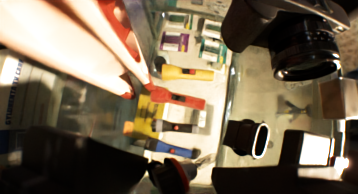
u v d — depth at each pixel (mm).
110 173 51
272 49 99
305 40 70
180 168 79
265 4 70
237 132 90
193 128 344
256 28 82
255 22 77
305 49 70
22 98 74
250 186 54
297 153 90
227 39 114
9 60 59
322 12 63
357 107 95
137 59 95
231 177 72
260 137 82
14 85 66
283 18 78
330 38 63
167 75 340
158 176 73
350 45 459
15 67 64
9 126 64
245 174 60
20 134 73
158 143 330
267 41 113
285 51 83
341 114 97
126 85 97
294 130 100
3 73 56
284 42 83
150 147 323
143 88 460
